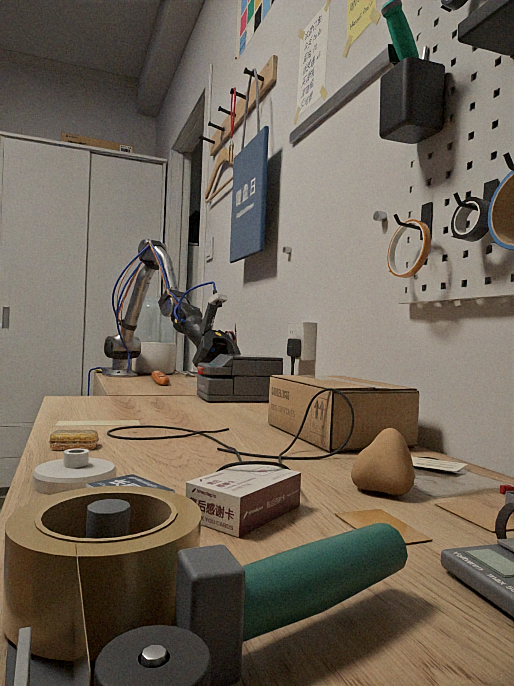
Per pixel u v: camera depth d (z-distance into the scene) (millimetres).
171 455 621
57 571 222
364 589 276
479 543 385
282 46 1345
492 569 305
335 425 666
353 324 958
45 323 2736
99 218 2843
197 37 2336
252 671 227
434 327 744
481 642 257
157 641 161
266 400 1154
